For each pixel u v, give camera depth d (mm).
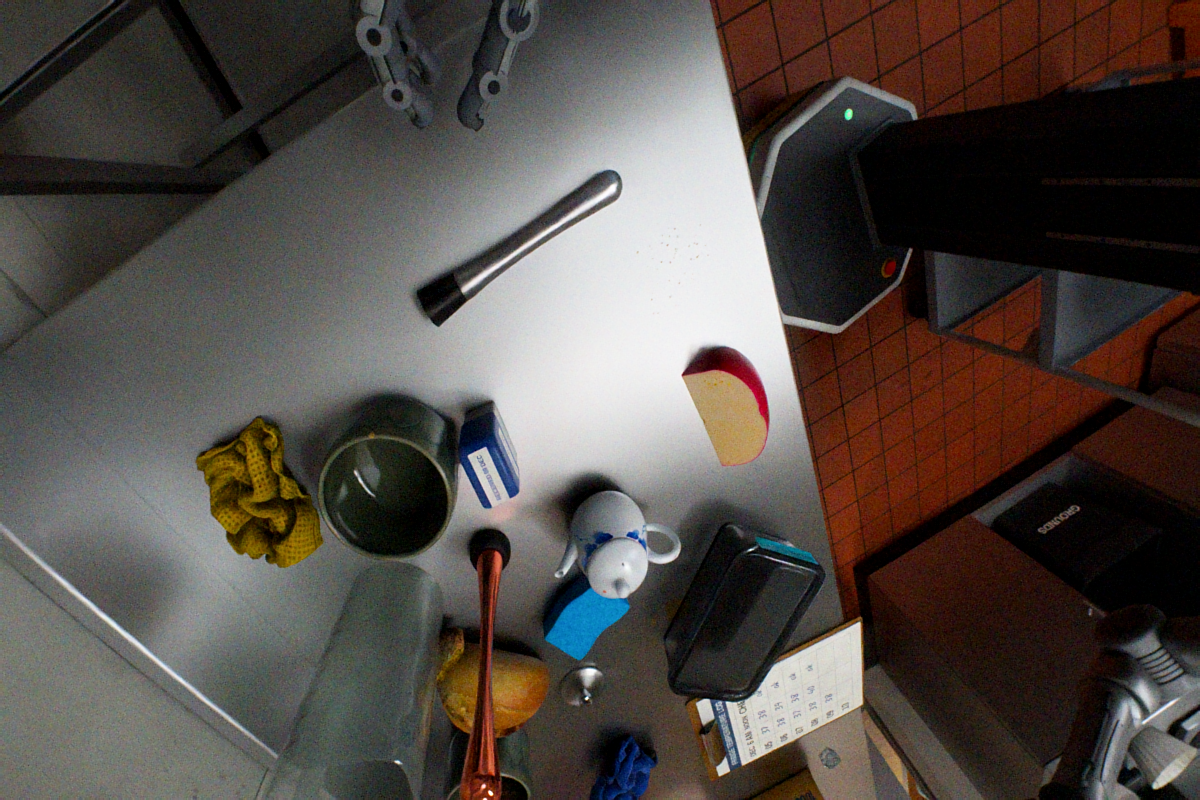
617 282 422
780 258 1117
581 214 373
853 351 1566
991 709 1345
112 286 346
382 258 377
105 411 379
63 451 363
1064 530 1664
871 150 998
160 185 540
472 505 482
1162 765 1079
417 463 441
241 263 358
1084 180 630
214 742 409
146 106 674
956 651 1500
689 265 428
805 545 600
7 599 311
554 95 356
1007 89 1317
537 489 489
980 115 804
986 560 1665
